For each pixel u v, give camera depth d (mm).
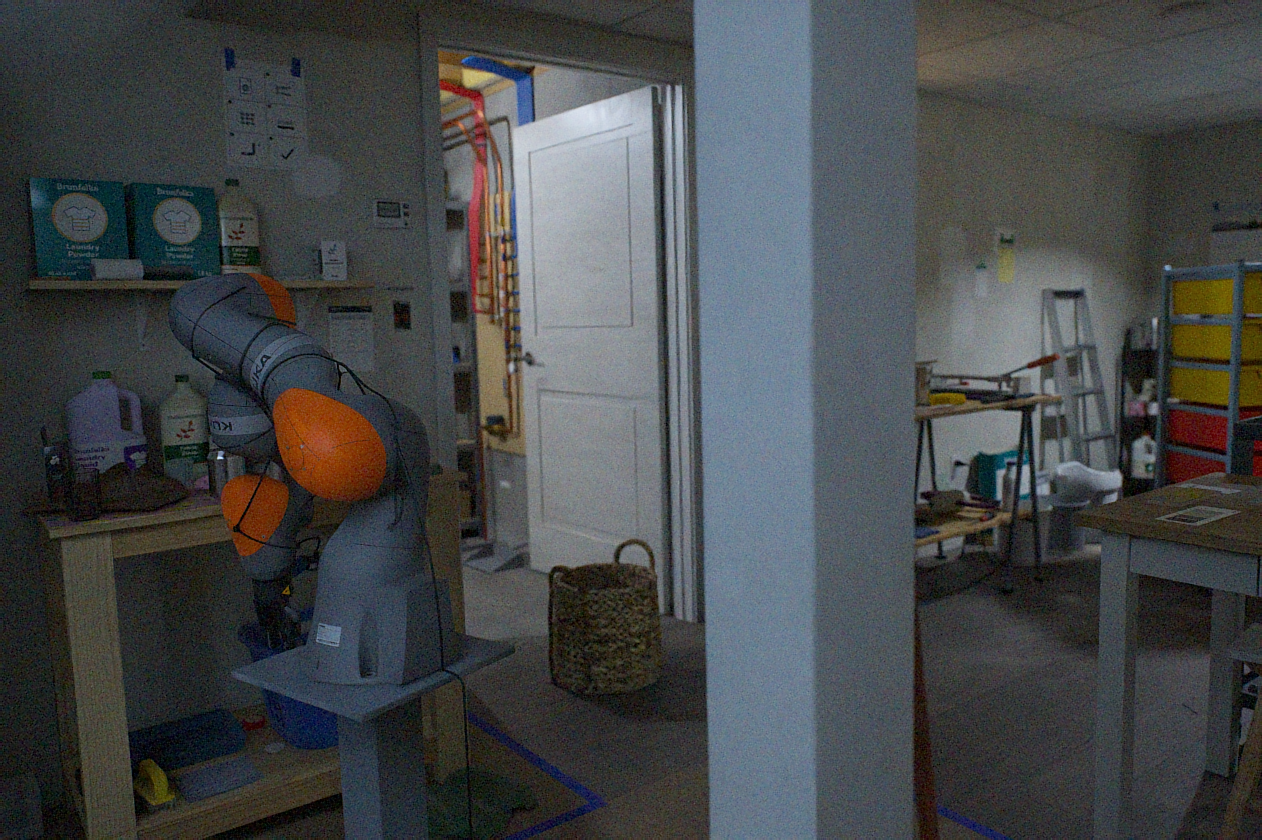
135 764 2268
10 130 2209
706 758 2523
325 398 1489
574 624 2972
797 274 888
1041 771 2403
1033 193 4842
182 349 2466
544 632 3560
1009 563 3886
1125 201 5425
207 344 1616
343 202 2695
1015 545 4274
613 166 3697
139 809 2062
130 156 2363
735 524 987
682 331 3522
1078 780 2353
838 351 904
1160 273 5553
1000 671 3062
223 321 1612
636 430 3740
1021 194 4776
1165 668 3049
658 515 3668
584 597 2924
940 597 3852
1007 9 3079
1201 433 3888
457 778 2334
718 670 1029
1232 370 3644
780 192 896
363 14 2692
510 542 4929
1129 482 5694
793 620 931
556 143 3973
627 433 3778
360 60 2696
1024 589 3928
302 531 2689
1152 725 2645
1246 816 2169
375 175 2746
